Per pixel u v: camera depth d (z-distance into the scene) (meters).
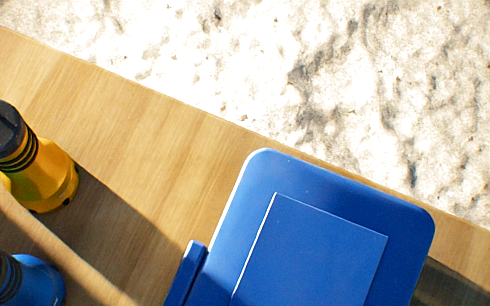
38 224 0.665
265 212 0.572
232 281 0.560
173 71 1.485
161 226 0.663
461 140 1.446
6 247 0.661
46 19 1.514
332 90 1.472
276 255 0.562
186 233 0.662
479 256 0.654
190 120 0.685
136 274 0.654
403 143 1.446
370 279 0.558
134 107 0.689
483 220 1.410
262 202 0.573
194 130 0.683
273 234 0.566
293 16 1.509
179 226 0.663
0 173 0.639
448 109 1.460
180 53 1.494
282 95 1.471
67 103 0.691
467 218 1.411
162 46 1.498
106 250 0.659
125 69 1.488
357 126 1.455
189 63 1.489
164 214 0.666
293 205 0.571
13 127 0.539
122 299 0.649
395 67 1.481
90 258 0.658
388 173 1.433
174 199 0.669
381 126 1.454
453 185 1.426
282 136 1.452
